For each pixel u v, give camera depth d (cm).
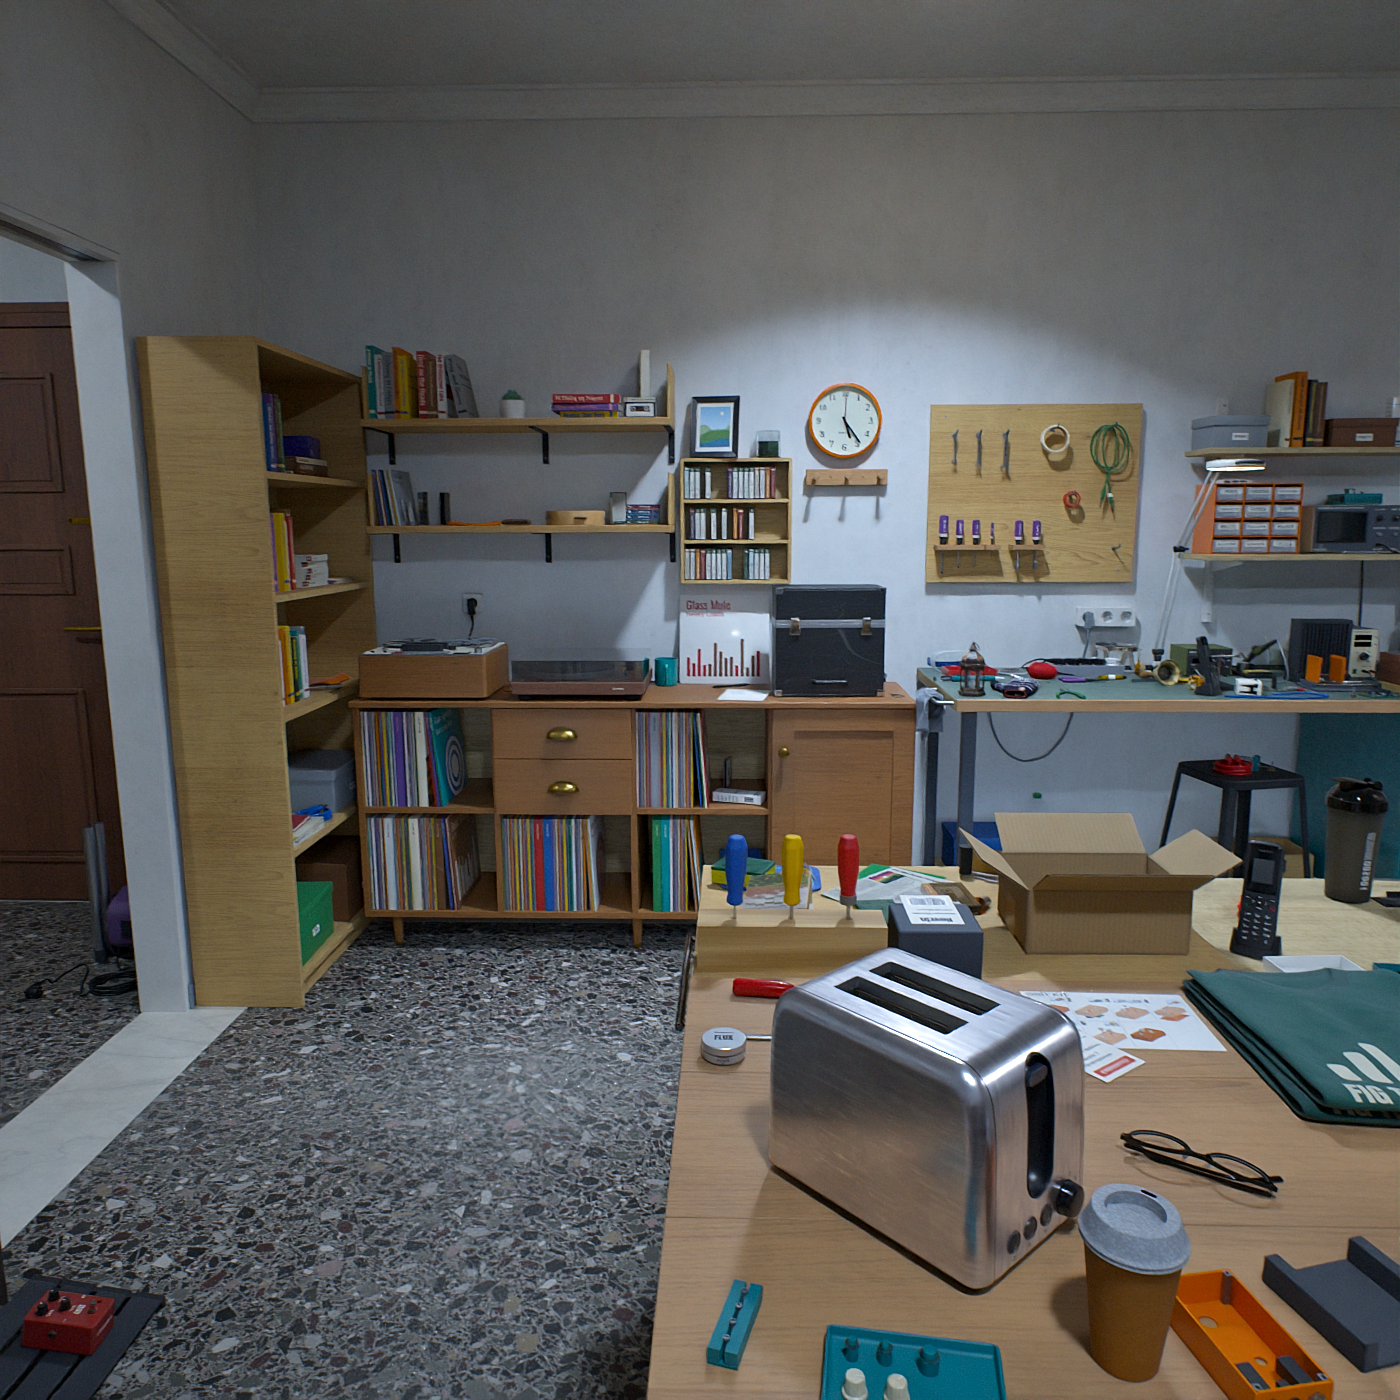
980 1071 83.6
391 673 327.1
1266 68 322.1
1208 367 347.8
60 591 369.7
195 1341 180.1
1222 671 340.7
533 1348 178.4
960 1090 82.7
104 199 263.2
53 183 243.6
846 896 150.5
